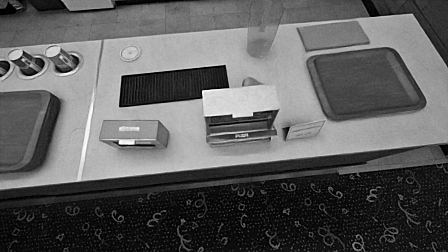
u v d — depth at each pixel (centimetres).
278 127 70.5
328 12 231.6
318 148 67.5
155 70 80.5
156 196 156.2
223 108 54.7
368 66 79.8
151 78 78.6
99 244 144.1
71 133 70.5
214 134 67.8
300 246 142.3
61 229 148.0
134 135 58.1
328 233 145.2
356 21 88.5
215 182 159.8
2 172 62.3
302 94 75.6
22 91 71.0
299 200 154.0
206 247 142.7
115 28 225.4
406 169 162.2
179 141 68.9
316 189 157.0
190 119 72.1
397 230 145.5
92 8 230.4
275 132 61.6
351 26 87.1
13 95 70.9
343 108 72.7
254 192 156.6
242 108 54.6
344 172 161.5
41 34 223.1
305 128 64.2
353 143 68.0
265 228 146.9
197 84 77.3
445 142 67.8
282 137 69.1
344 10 232.6
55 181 64.2
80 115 73.1
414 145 67.5
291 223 148.0
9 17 233.9
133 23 228.1
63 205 154.4
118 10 236.5
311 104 73.9
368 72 78.7
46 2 227.9
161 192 157.3
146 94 75.1
